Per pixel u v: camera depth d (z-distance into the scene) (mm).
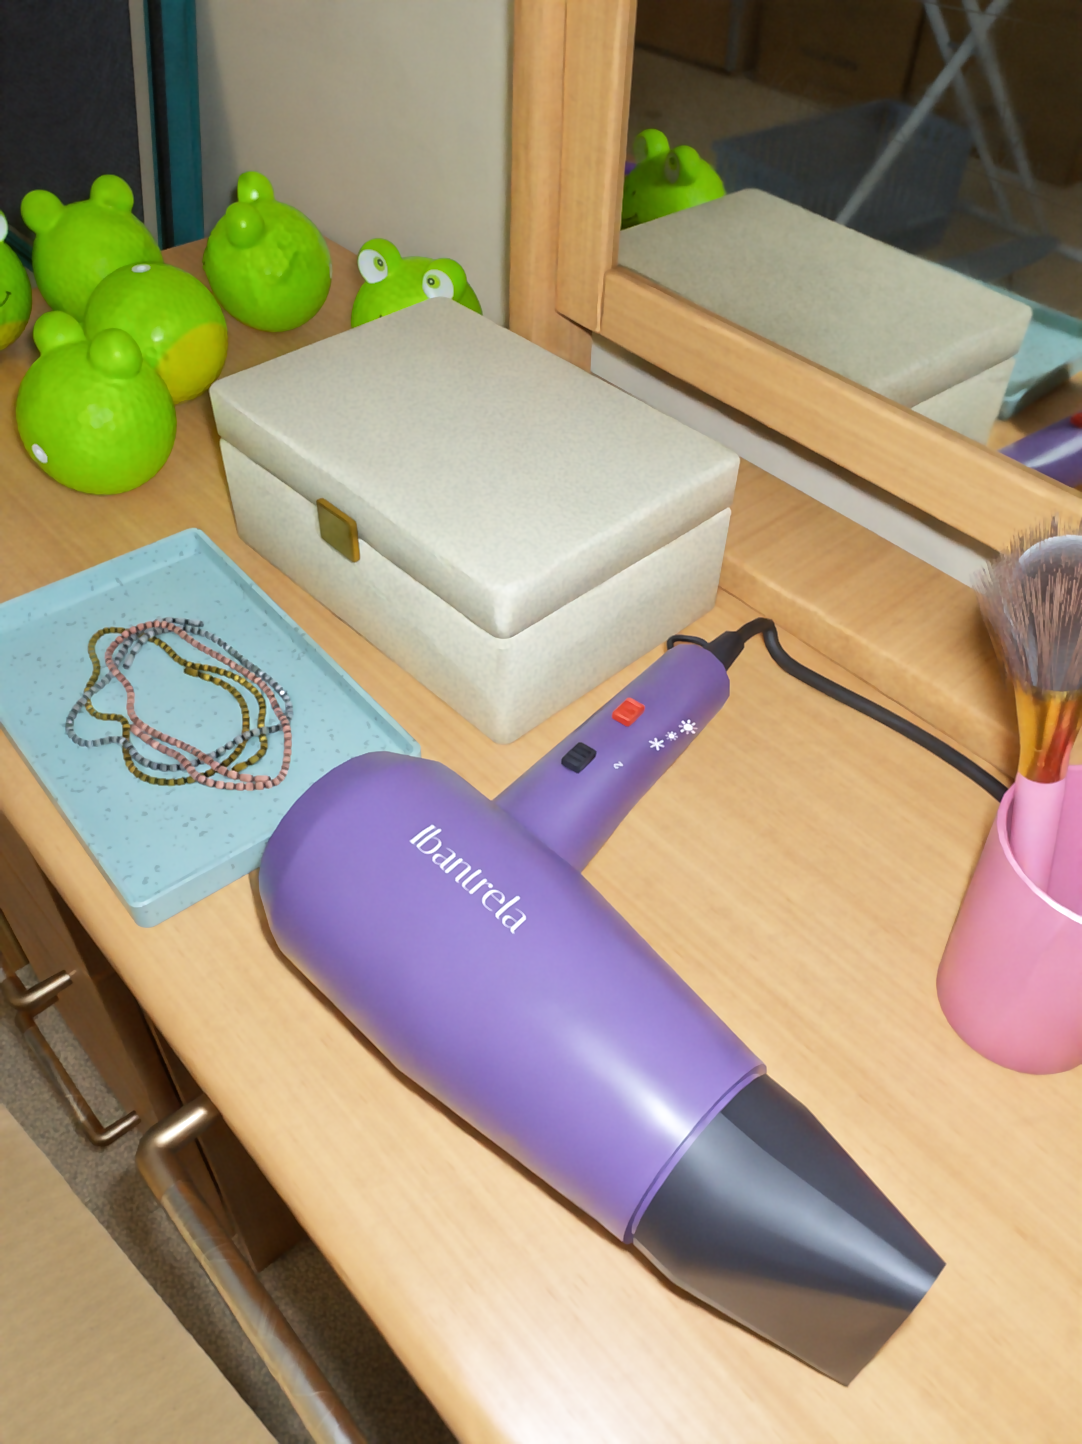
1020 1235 346
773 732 491
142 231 685
